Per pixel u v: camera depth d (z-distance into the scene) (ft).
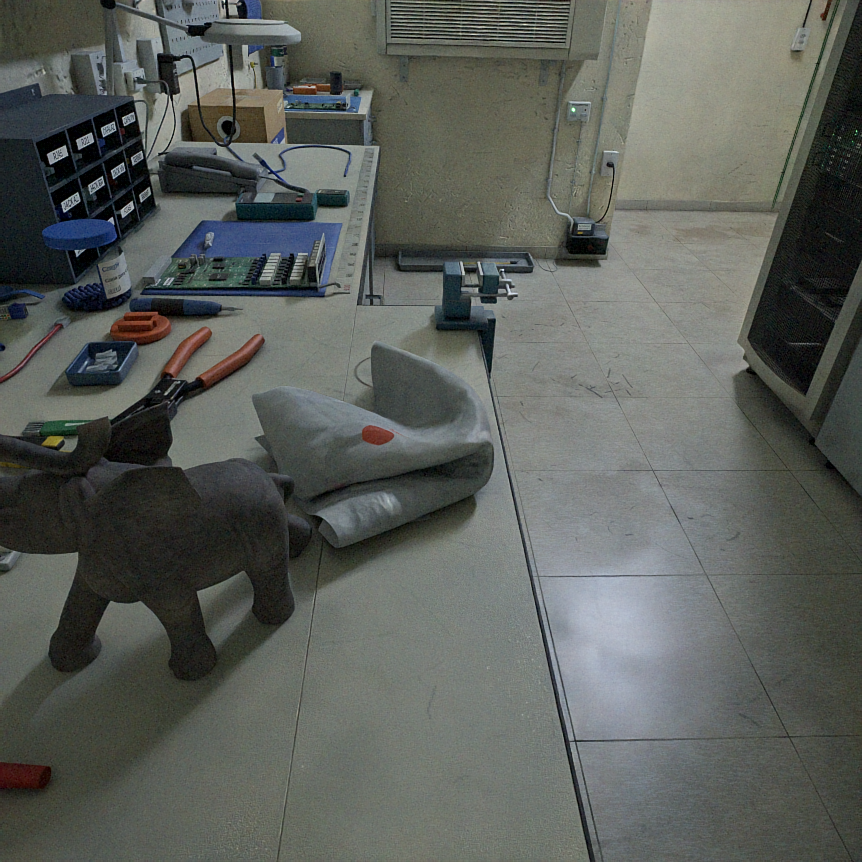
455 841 1.188
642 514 6.300
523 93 10.563
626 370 8.670
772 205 15.066
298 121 8.196
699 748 4.369
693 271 11.806
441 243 11.911
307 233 3.971
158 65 5.330
